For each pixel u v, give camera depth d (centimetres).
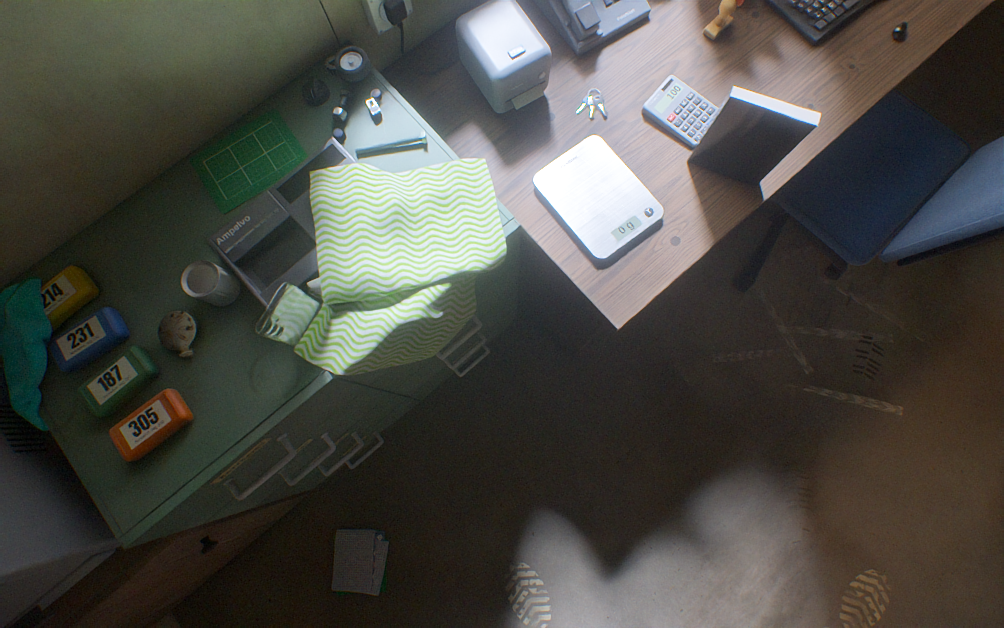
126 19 68.7
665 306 171.0
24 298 80.8
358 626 151.0
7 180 74.3
